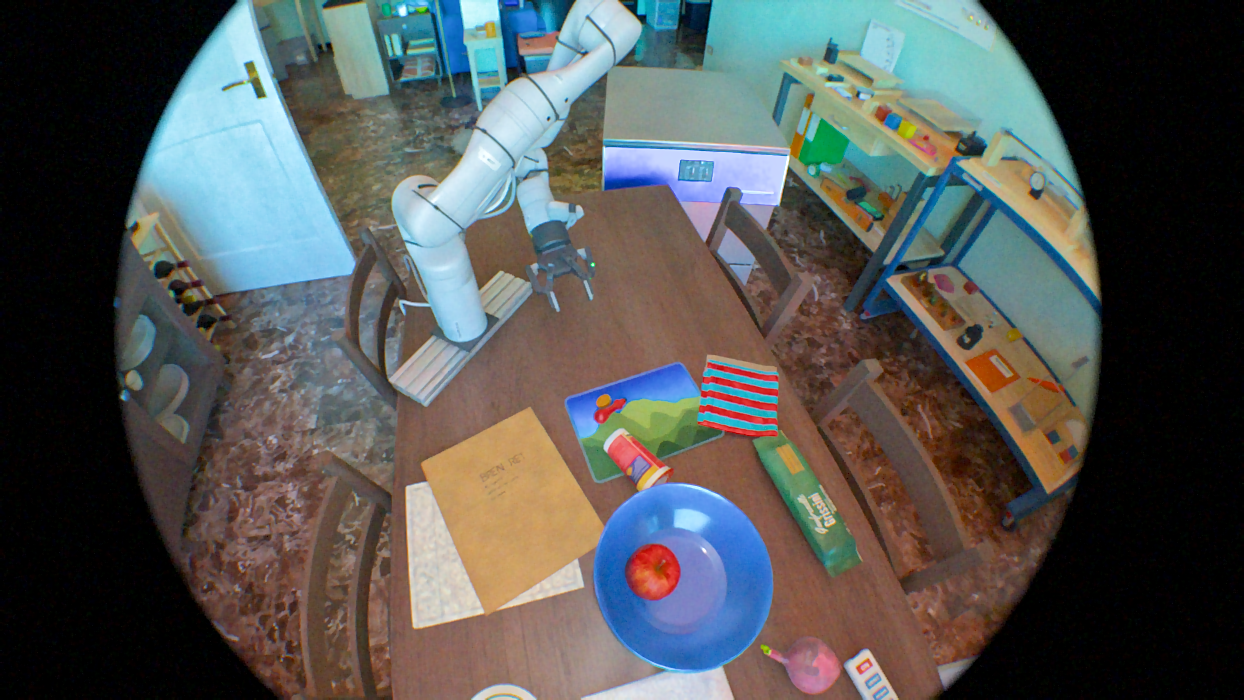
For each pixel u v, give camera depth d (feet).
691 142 4.715
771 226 8.128
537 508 2.245
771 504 2.307
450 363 2.756
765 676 1.770
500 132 2.076
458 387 2.755
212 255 6.079
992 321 5.223
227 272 6.350
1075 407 4.097
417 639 1.836
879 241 6.229
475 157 2.073
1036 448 3.980
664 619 1.921
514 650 1.833
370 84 11.958
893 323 6.560
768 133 4.956
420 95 12.143
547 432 2.565
